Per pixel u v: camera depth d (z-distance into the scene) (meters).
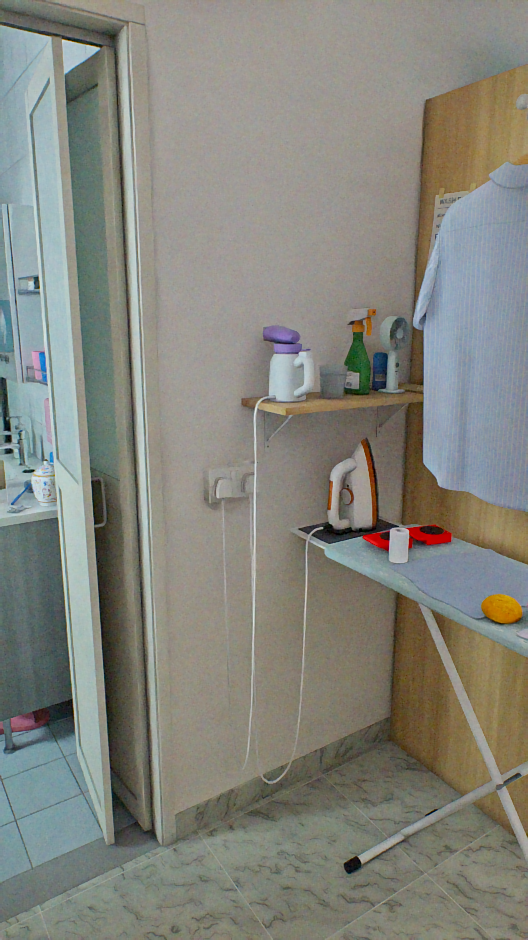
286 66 1.518
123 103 1.357
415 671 2.086
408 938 1.532
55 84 1.314
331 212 1.672
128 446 1.552
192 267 1.492
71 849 1.781
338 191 1.670
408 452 1.984
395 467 1.996
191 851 1.776
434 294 1.544
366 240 1.753
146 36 1.331
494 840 1.817
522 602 1.309
